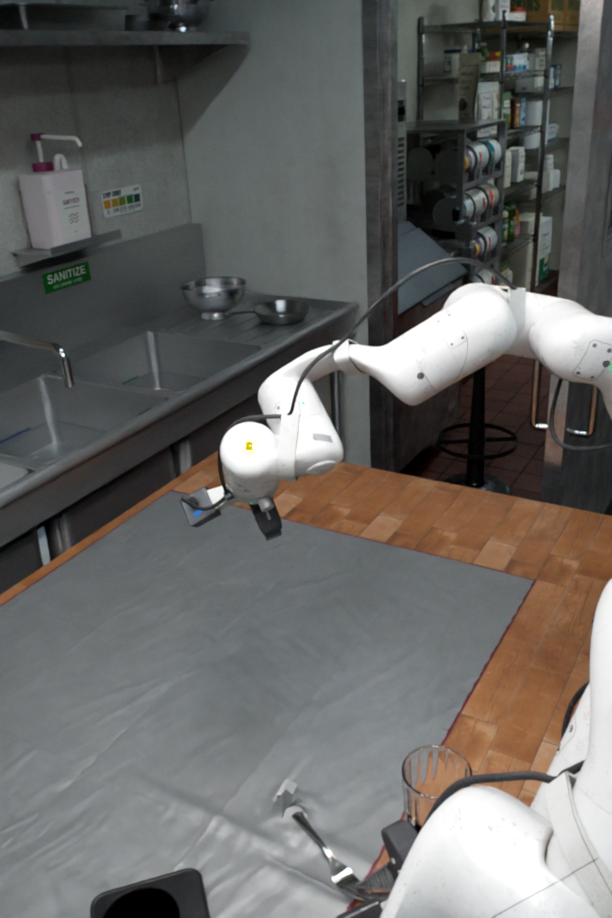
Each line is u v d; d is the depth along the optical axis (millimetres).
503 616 1427
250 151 2937
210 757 1166
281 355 2577
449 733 1185
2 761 1178
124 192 2841
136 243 2859
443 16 4832
